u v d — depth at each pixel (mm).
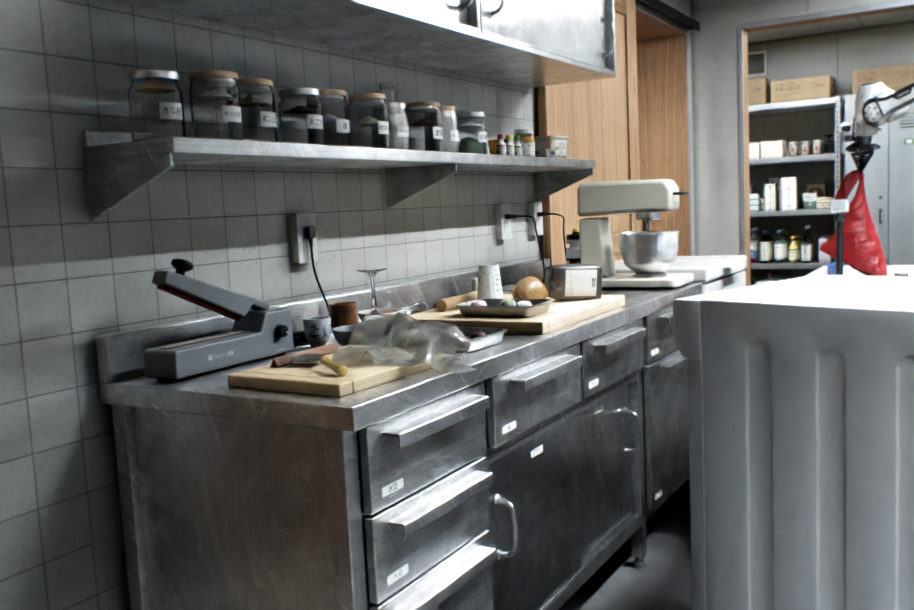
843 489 1663
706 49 4941
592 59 2926
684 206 5010
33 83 1530
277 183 2064
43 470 1557
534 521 1968
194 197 1847
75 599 1616
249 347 1762
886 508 1602
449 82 2722
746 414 1801
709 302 1839
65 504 1596
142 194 1732
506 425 1787
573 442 2152
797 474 1729
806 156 6840
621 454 2504
